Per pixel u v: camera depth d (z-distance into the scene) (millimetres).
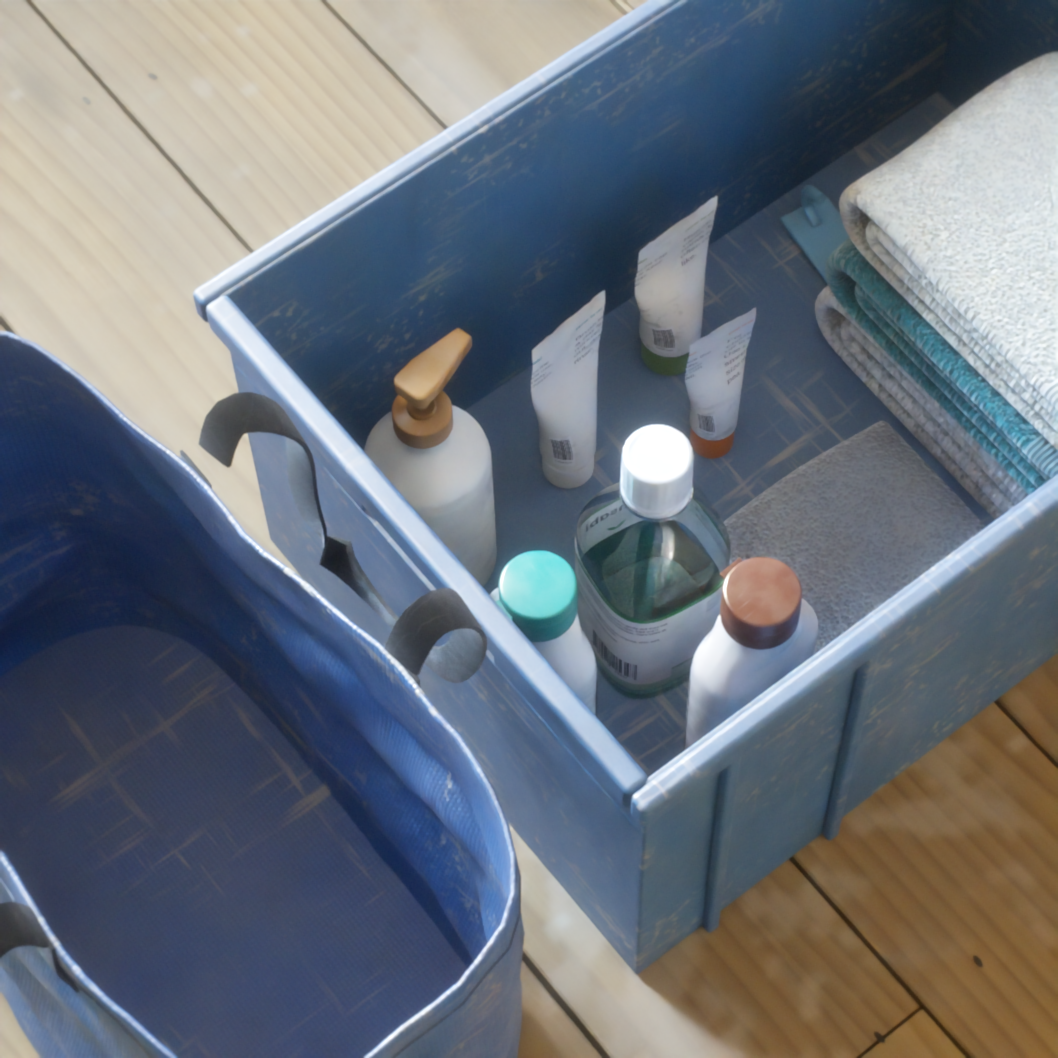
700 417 1618
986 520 1637
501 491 1653
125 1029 1192
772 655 1406
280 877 1538
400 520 1338
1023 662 1561
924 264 1526
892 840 1546
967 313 1514
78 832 1553
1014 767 1566
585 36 1827
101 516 1499
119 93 1812
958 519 1614
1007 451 1568
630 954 1490
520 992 1390
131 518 1494
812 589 1592
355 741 1436
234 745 1578
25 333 1722
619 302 1712
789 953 1515
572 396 1575
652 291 1614
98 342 1717
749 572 1388
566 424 1586
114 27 1839
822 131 1723
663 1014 1499
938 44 1741
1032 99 1569
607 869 1422
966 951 1513
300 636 1361
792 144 1709
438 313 1568
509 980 1243
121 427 1342
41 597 1555
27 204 1770
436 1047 1224
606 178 1581
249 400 1304
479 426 1527
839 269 1608
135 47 1830
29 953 1287
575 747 1293
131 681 1599
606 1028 1496
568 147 1526
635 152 1581
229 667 1591
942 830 1548
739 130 1647
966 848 1543
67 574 1558
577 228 1603
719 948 1517
